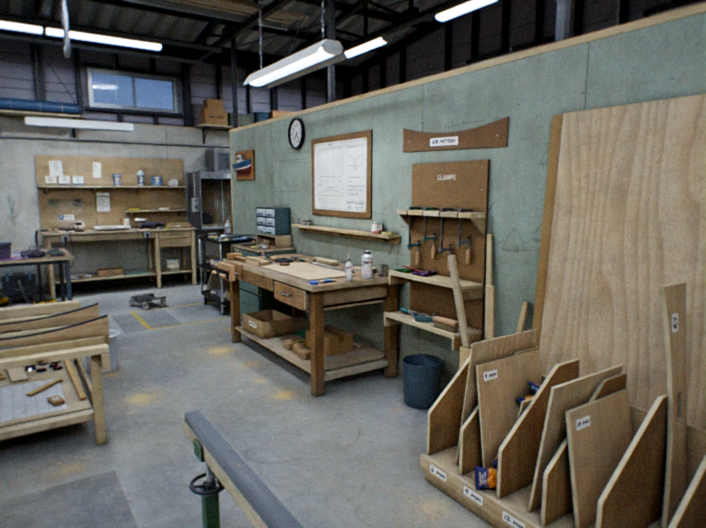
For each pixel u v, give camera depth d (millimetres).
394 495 2461
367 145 4130
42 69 7065
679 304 1958
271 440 3003
